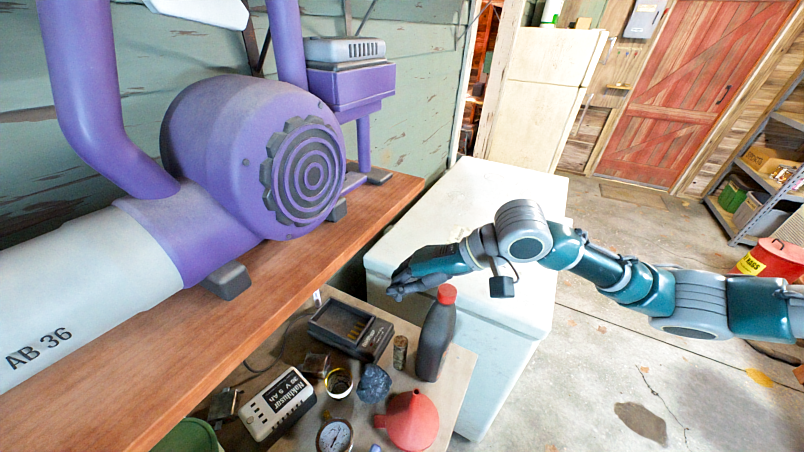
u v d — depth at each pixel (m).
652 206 3.002
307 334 0.732
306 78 0.336
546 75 2.288
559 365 1.546
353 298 0.833
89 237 0.208
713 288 0.421
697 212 2.952
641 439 1.278
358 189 0.502
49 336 0.188
